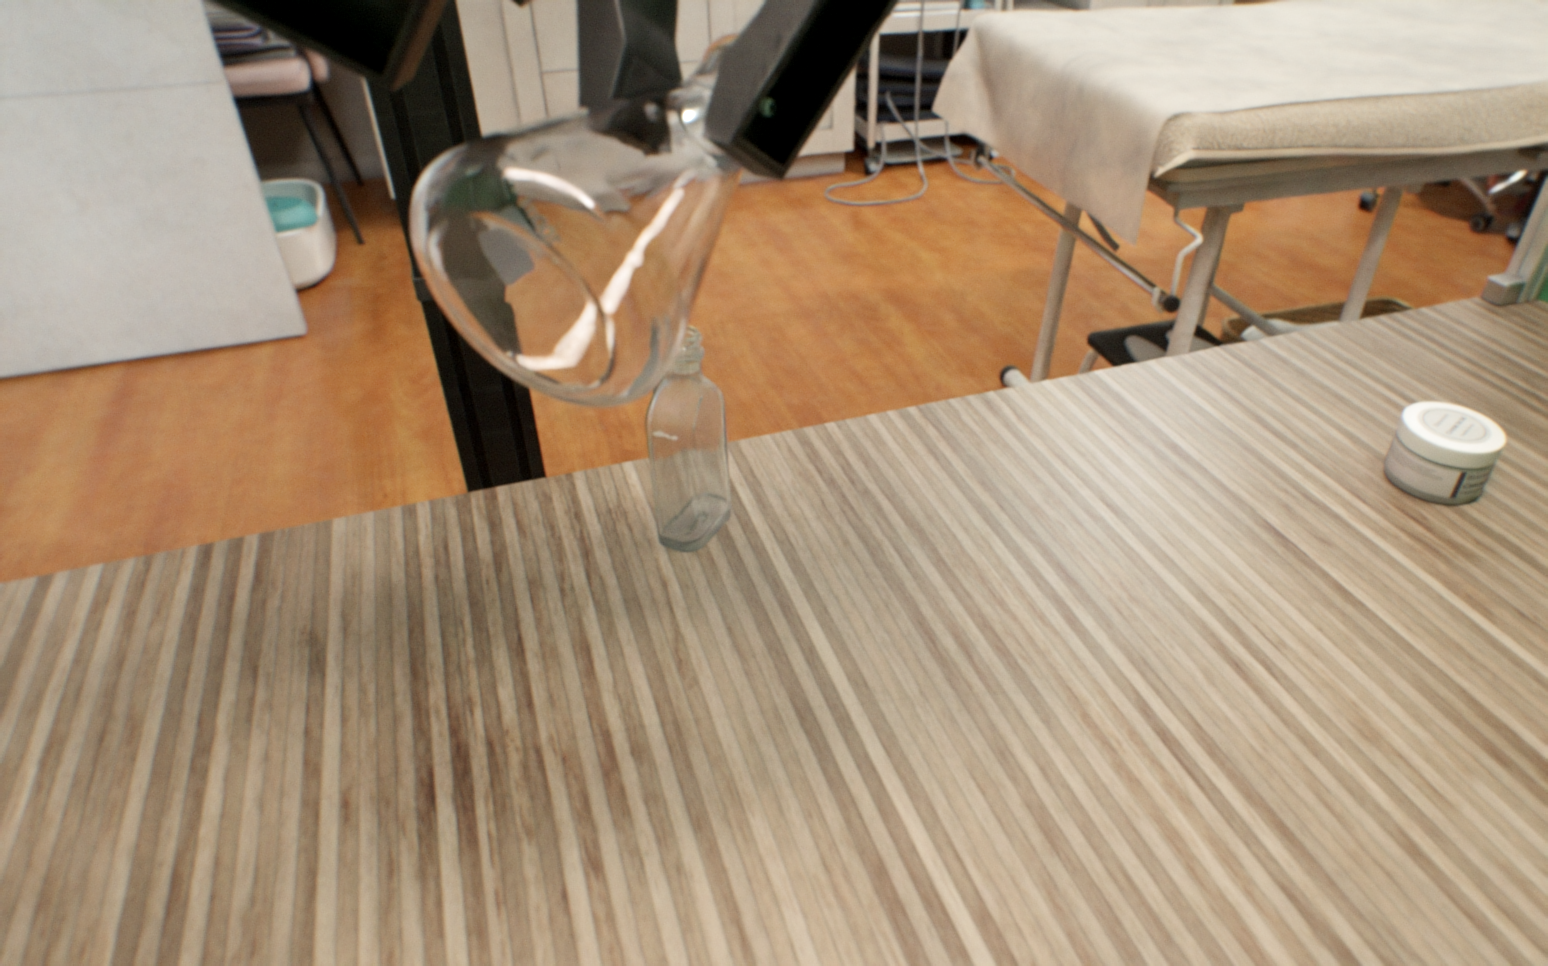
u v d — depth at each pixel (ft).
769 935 1.104
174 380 6.908
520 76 8.865
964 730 1.344
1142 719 1.366
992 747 1.322
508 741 1.313
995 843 1.204
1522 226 9.358
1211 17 5.649
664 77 0.858
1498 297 2.446
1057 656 1.459
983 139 5.495
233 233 6.892
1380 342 2.288
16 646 1.433
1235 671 1.442
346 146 9.731
